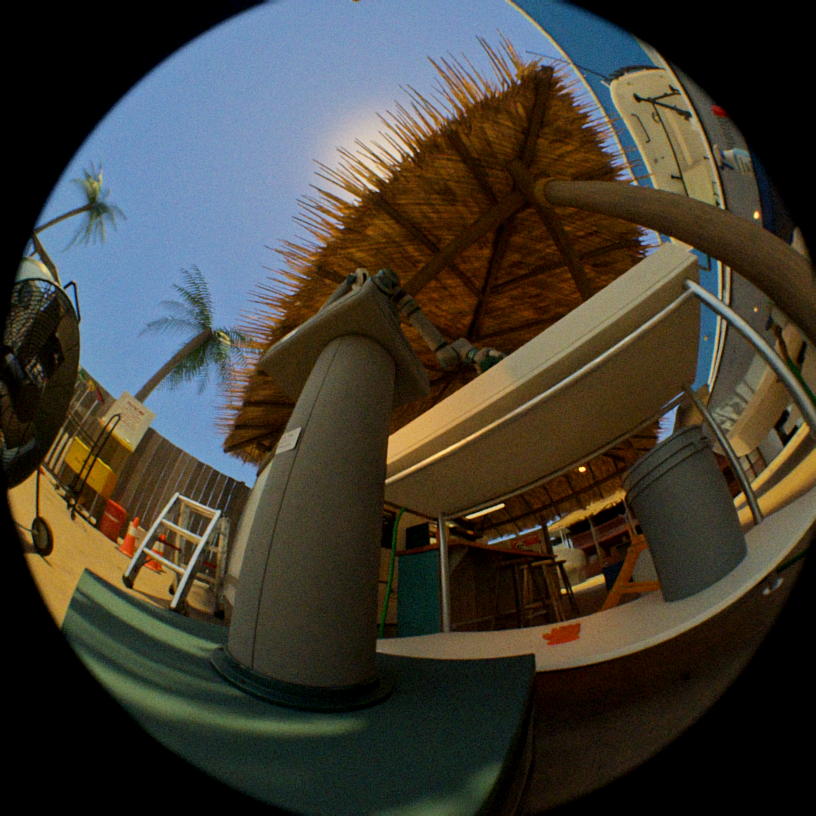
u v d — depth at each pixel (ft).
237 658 0.337
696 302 1.200
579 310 1.846
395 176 4.375
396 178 4.473
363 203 4.736
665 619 0.552
